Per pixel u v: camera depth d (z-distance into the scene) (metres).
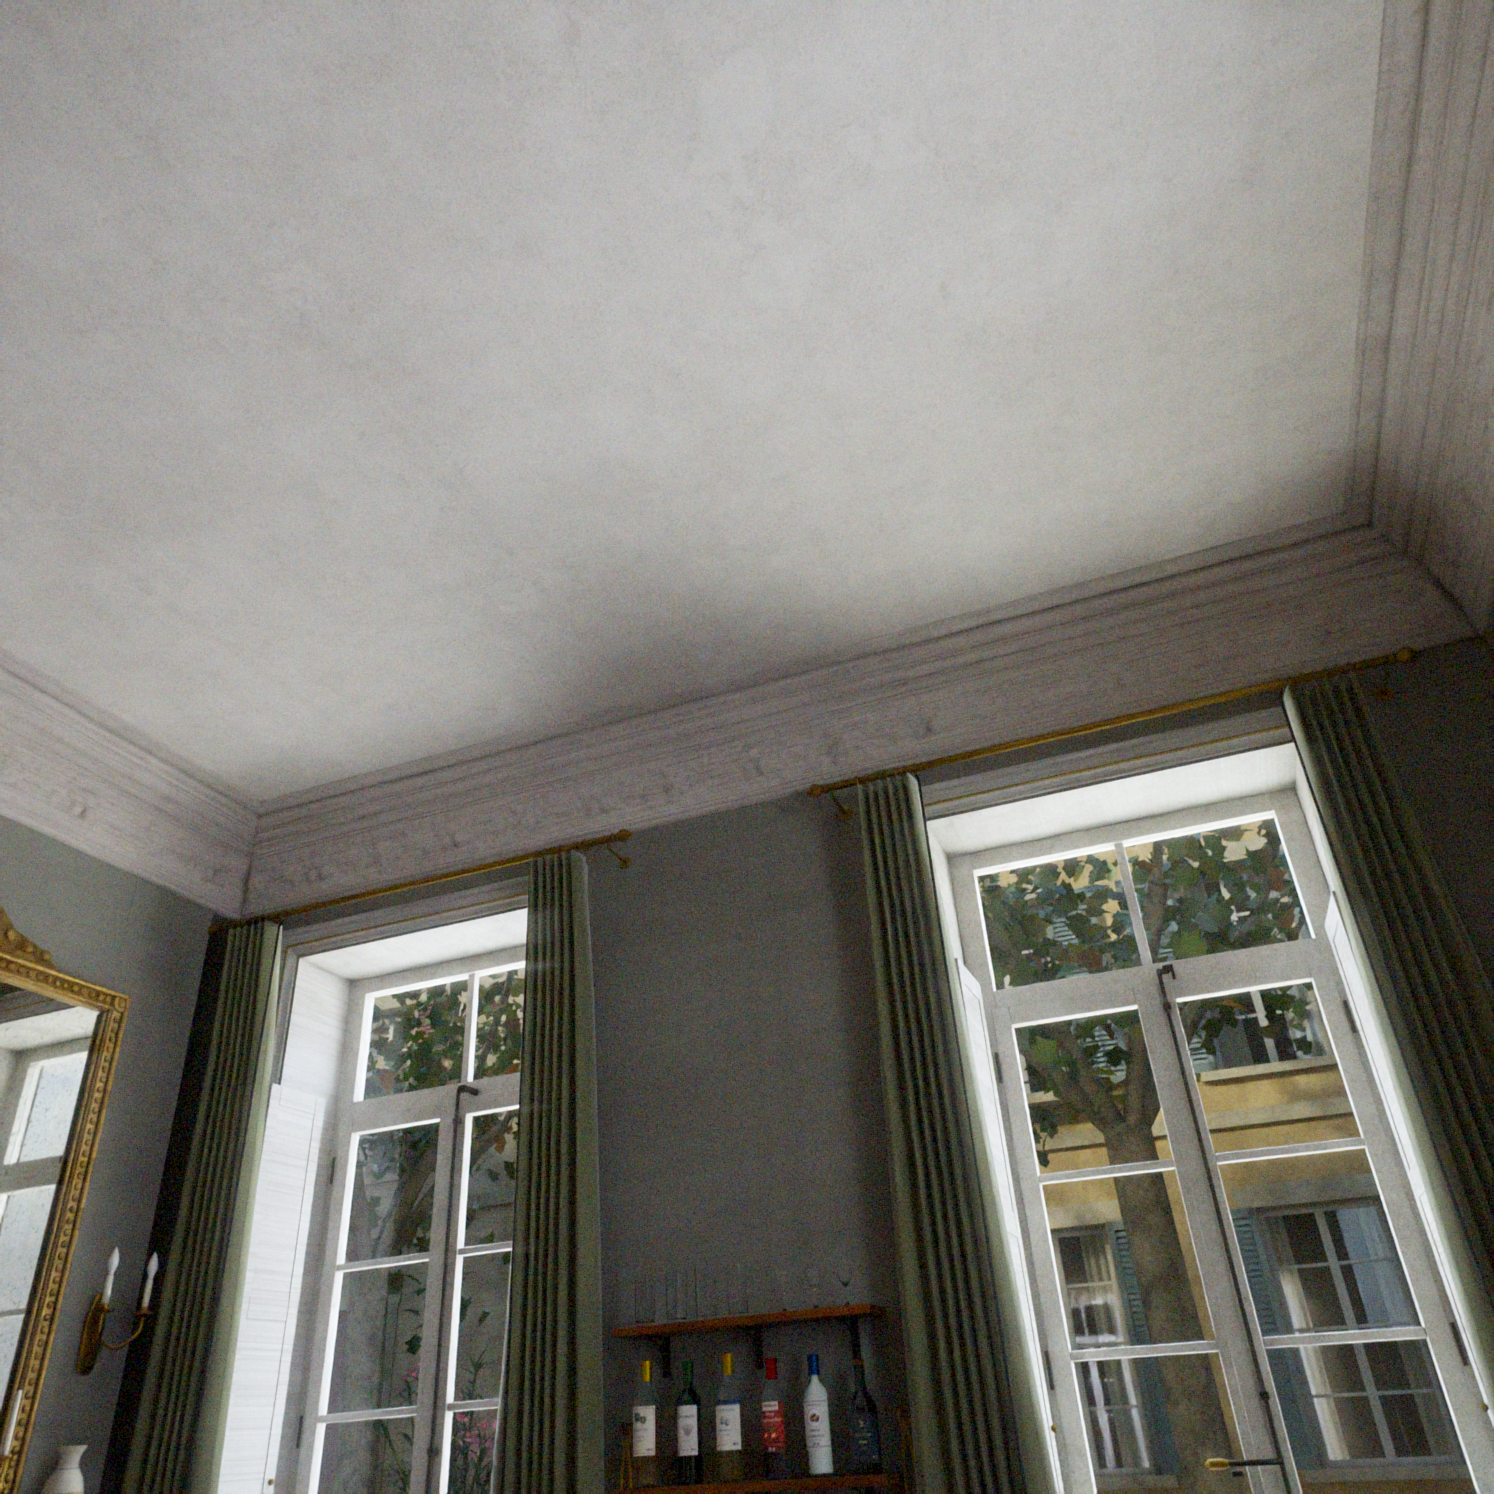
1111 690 4.034
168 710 4.336
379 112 2.476
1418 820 3.528
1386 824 3.405
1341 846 3.390
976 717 4.184
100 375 3.020
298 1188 4.508
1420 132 2.610
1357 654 3.799
